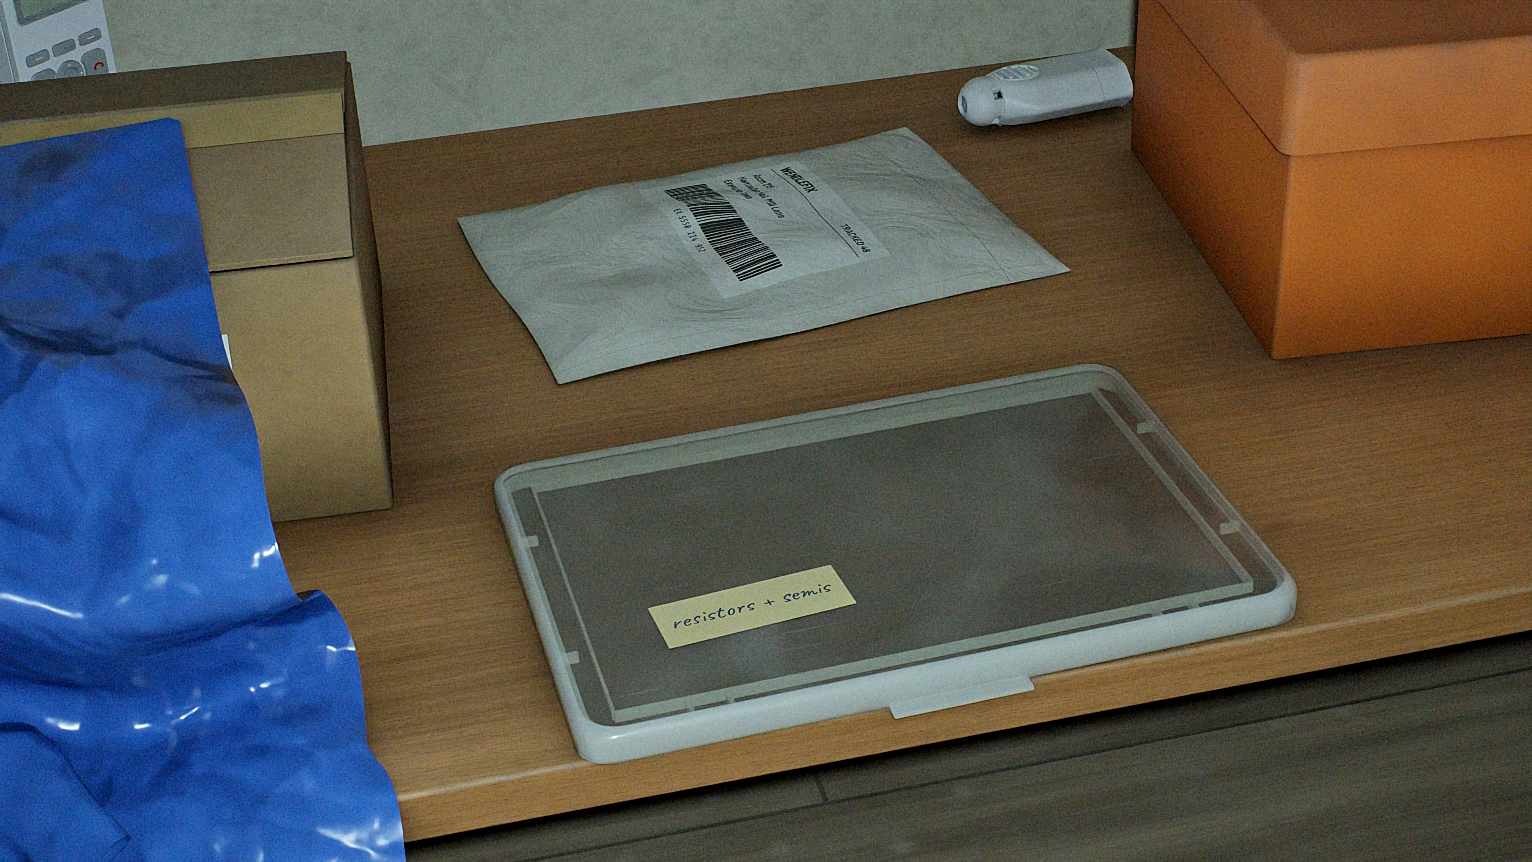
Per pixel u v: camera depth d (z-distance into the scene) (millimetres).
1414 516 737
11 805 607
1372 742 887
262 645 660
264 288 712
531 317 869
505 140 1018
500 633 700
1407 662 929
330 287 716
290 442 742
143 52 1043
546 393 825
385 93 1081
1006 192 954
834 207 925
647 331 847
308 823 626
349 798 633
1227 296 869
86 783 642
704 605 690
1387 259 810
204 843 617
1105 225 924
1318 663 696
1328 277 810
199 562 602
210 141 748
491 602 715
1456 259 814
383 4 1059
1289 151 778
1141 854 837
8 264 700
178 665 644
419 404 821
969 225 910
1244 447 776
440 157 1005
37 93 820
